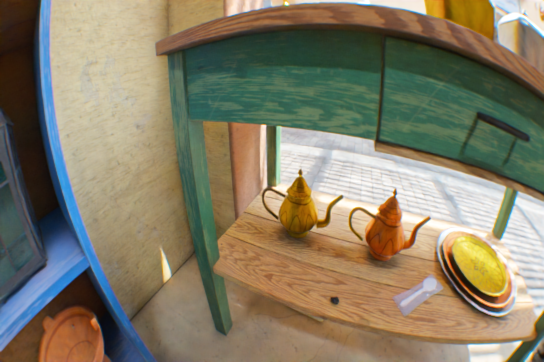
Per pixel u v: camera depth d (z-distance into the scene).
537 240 0.621
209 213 0.500
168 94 0.735
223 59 0.316
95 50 0.416
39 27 0.118
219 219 0.868
